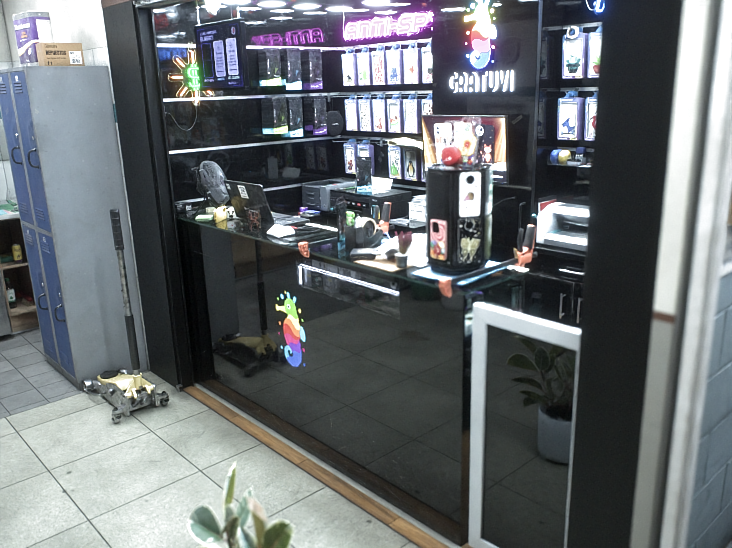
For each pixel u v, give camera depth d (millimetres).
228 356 3479
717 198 1405
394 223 3811
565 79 3190
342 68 4276
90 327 3758
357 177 4032
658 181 1475
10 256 4691
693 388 1526
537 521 2107
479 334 2109
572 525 1877
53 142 3439
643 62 1444
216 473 2935
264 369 3222
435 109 3565
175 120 3686
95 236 3679
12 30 4640
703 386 1535
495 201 3396
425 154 3581
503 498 2197
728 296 1895
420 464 2489
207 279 3472
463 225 2221
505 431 2127
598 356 1683
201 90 3454
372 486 2752
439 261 2306
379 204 3848
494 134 3204
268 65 3914
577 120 3123
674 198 1457
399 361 2454
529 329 1958
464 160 2264
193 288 3619
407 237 2378
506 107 3227
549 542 2088
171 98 3646
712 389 1954
